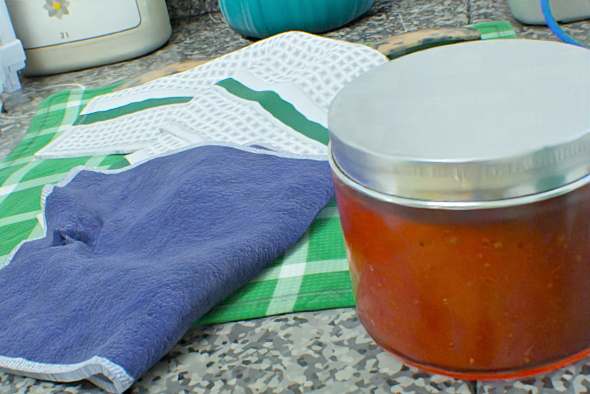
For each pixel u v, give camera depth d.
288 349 0.289
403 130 0.240
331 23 0.617
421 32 0.537
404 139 0.235
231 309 0.315
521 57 0.271
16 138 0.550
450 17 0.601
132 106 0.519
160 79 0.536
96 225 0.365
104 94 0.590
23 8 0.649
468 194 0.223
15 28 0.660
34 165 0.492
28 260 0.344
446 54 0.286
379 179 0.235
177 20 0.757
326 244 0.346
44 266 0.337
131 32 0.654
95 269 0.322
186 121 0.450
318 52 0.484
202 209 0.357
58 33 0.653
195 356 0.296
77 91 0.605
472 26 0.566
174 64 0.579
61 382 0.297
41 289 0.330
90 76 0.648
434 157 0.223
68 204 0.377
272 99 0.446
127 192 0.397
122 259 0.344
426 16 0.615
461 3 0.629
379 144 0.235
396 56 0.543
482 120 0.236
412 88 0.265
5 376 0.307
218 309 0.316
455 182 0.222
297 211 0.351
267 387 0.273
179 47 0.671
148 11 0.657
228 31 0.686
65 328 0.304
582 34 0.517
